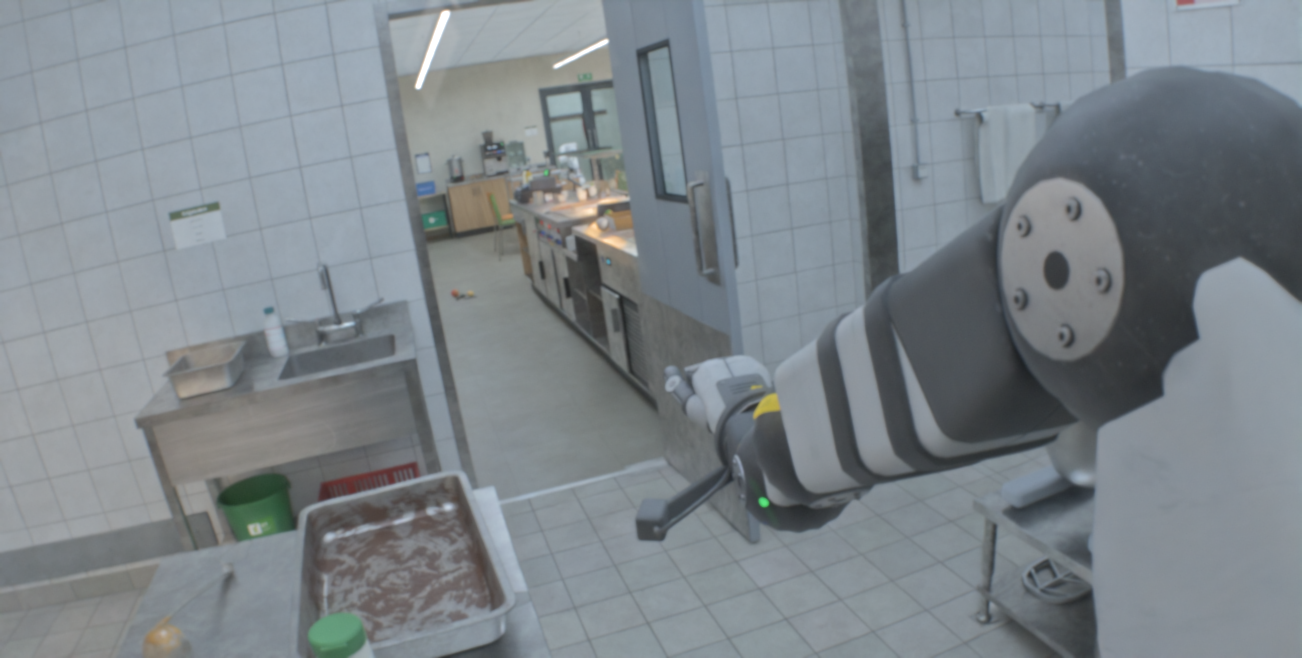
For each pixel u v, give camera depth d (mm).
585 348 5676
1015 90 3696
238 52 2664
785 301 3583
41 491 2784
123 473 2885
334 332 3001
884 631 2277
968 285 205
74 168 2565
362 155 2902
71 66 2469
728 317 2633
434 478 1483
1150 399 142
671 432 3501
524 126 13329
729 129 3309
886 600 2424
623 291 4308
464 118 12998
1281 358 114
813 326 3658
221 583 1286
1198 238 126
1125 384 145
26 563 2802
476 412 4683
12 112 2433
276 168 2815
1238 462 118
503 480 3719
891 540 2757
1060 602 2041
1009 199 176
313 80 2777
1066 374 159
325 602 1202
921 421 235
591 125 13764
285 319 2959
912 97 3511
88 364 2747
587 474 3667
